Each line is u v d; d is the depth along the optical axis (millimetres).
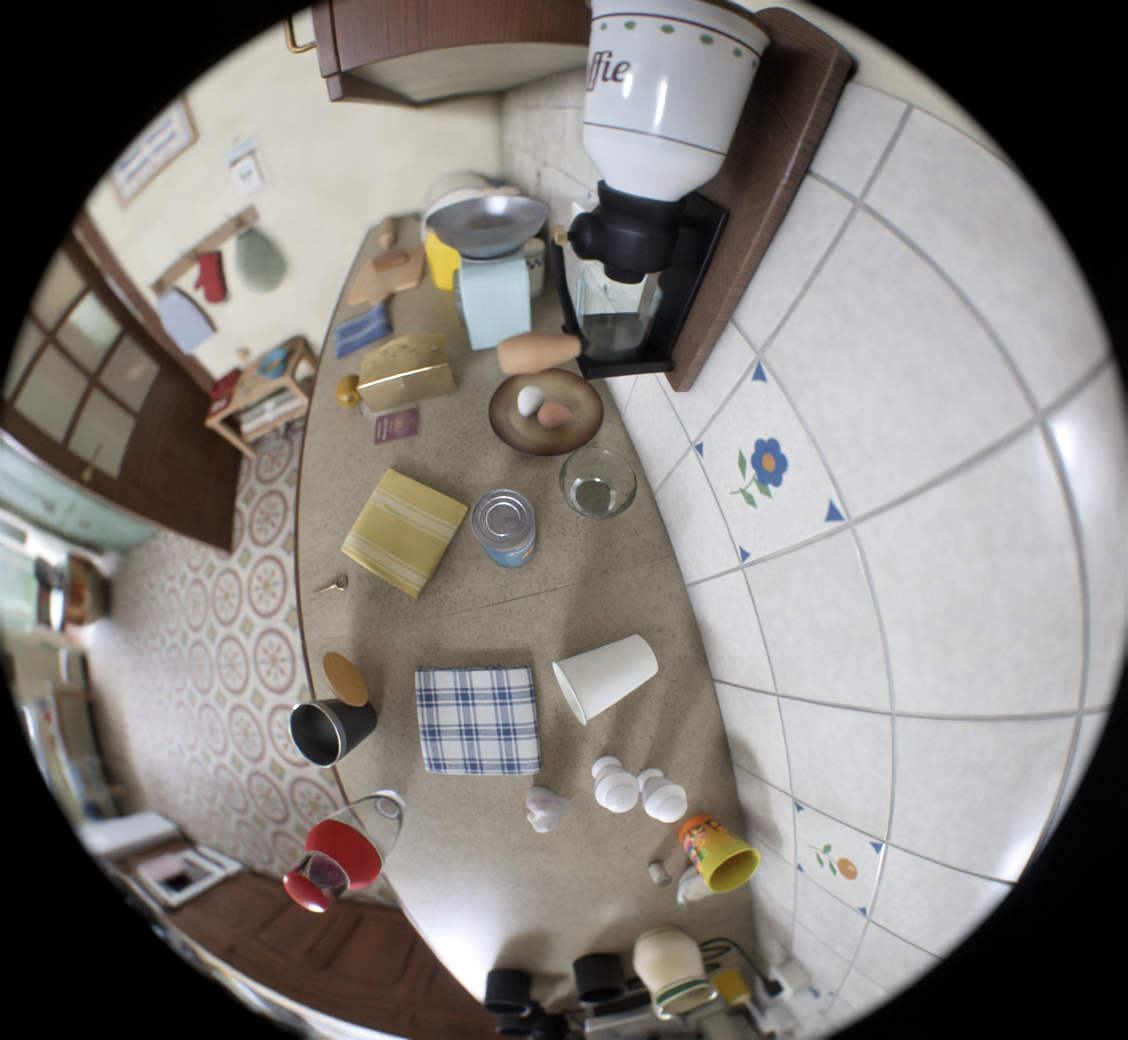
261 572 1233
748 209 129
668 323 277
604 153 107
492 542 346
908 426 106
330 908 512
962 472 77
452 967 176
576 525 471
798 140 58
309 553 426
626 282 218
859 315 110
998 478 54
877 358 111
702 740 379
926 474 101
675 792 289
